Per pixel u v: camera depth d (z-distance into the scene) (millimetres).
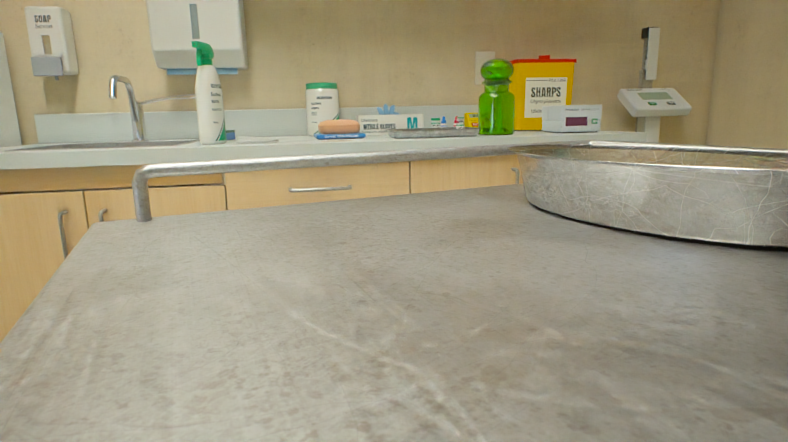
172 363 146
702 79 2126
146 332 168
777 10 1825
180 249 275
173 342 160
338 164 403
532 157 345
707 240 256
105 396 130
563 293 195
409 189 1438
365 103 1920
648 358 142
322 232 307
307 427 115
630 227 283
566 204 321
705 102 2149
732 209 244
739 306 178
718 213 248
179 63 1677
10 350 157
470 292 198
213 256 259
